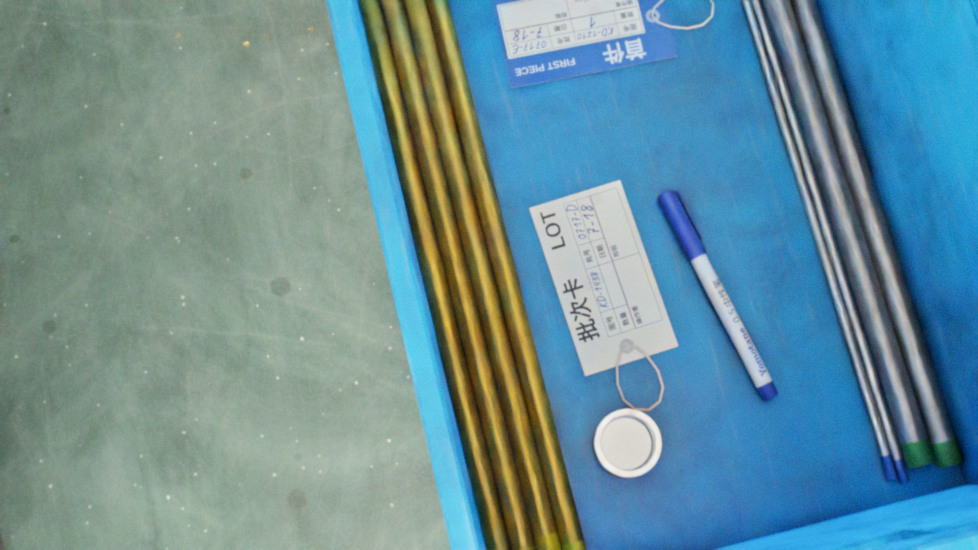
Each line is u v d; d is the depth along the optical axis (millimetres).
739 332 668
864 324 674
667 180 698
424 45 699
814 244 691
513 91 708
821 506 659
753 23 713
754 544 625
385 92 694
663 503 659
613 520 656
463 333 666
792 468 664
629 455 661
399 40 700
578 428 667
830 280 681
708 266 676
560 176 698
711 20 720
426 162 685
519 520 642
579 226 691
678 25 719
